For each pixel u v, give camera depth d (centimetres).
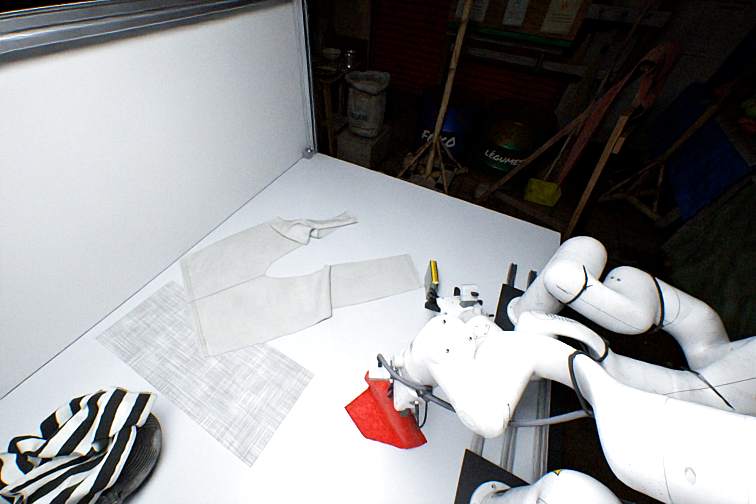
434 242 111.9
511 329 86.7
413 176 265.6
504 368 38.5
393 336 85.9
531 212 187.0
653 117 314.6
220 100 92.4
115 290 84.3
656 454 24.6
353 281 97.7
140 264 88.2
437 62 374.7
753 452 21.6
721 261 174.8
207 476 62.6
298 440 67.6
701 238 193.4
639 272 63.3
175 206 91.7
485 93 374.3
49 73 57.8
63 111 61.3
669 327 61.2
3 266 61.9
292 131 130.3
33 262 65.9
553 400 77.1
